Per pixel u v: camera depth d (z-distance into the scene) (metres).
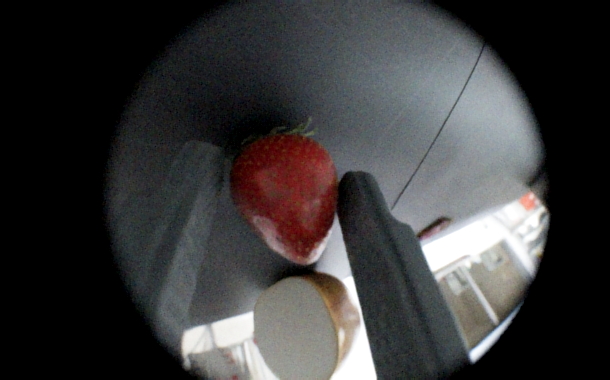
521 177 0.345
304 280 0.212
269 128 0.080
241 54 0.056
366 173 0.075
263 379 1.501
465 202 0.298
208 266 0.152
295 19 0.053
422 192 0.193
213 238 0.125
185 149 0.053
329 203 0.066
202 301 0.213
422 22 0.065
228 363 0.565
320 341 0.185
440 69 0.086
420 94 0.094
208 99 0.062
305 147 0.065
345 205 0.075
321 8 0.053
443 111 0.110
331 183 0.068
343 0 0.053
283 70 0.064
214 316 0.287
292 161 0.060
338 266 0.298
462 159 0.171
